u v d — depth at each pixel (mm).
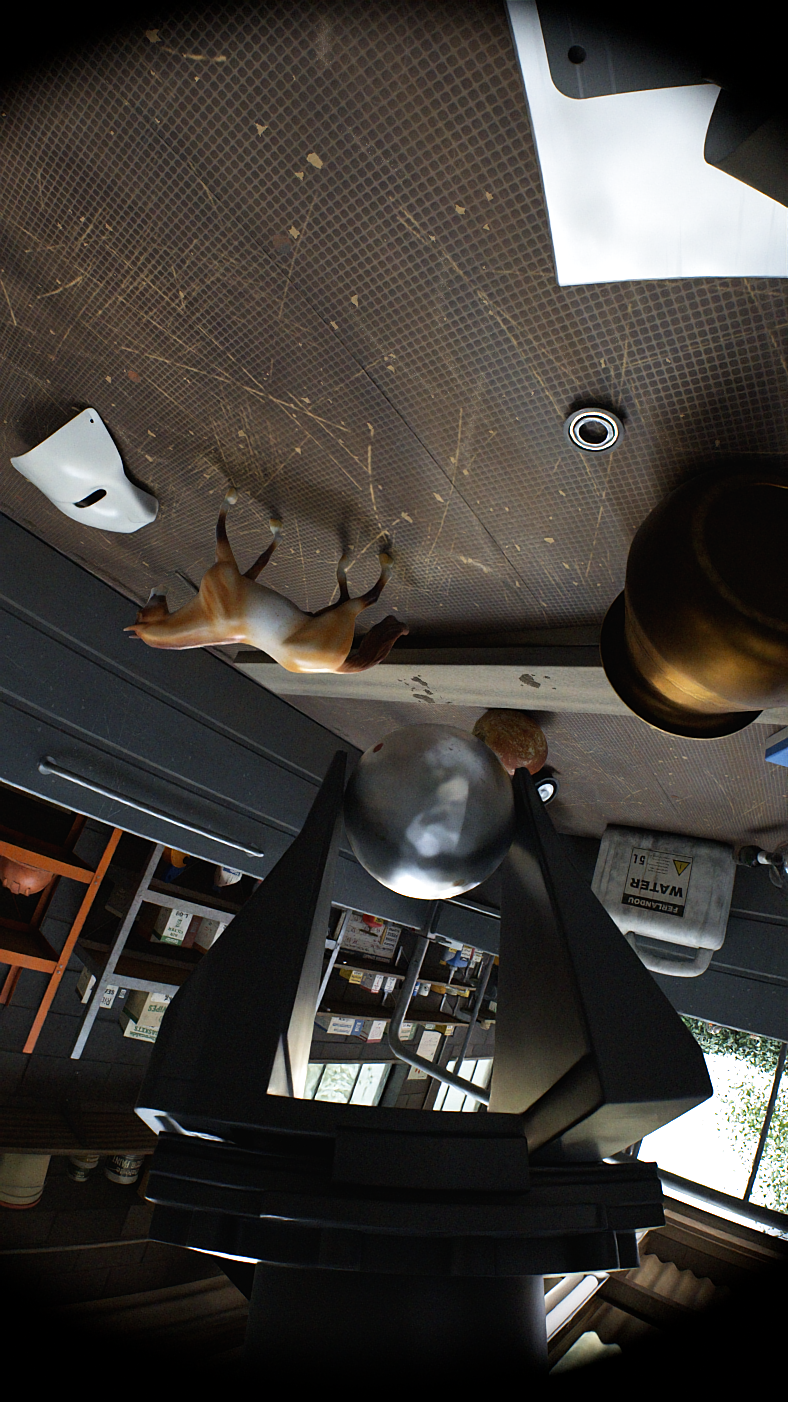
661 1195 68
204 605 435
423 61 159
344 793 142
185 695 893
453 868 116
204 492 491
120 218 257
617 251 195
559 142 165
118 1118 2183
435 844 114
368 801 121
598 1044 82
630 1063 80
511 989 123
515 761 648
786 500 243
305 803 1080
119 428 440
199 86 184
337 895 1144
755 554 236
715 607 231
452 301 255
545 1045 99
